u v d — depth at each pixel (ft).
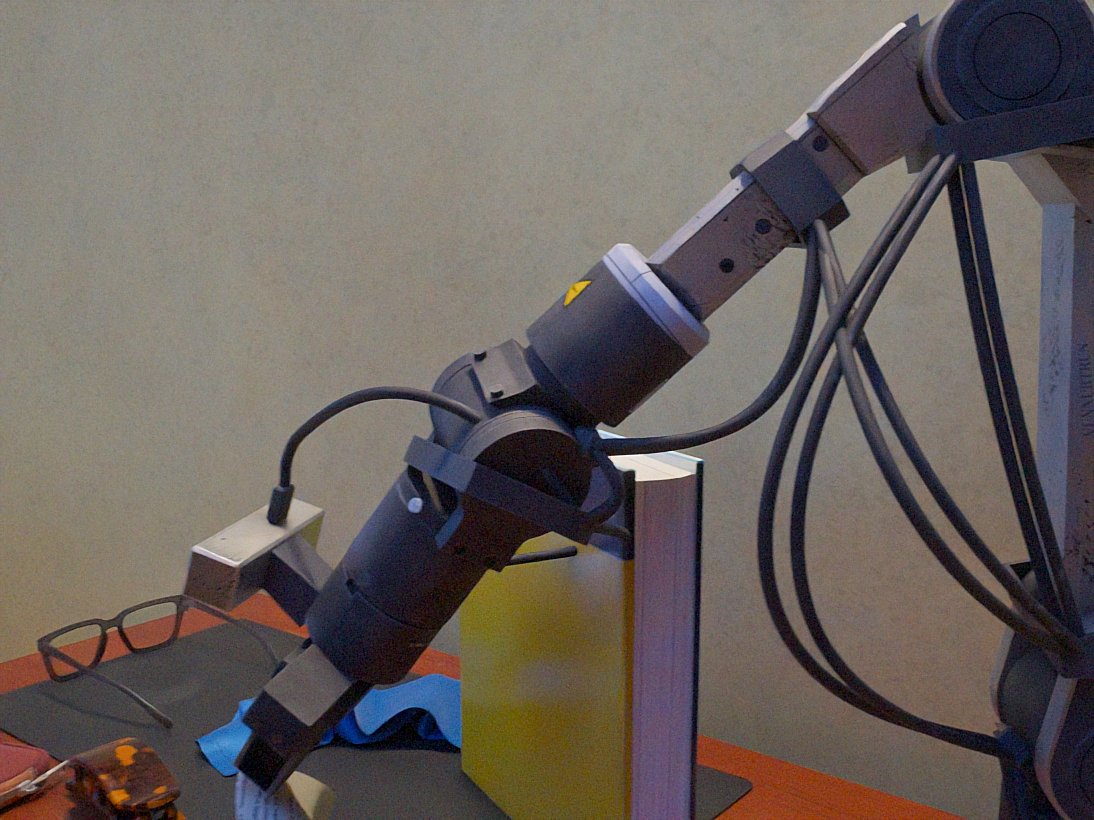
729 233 1.559
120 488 4.475
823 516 2.648
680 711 1.972
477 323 3.228
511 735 2.294
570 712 2.066
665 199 2.803
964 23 1.414
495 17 3.056
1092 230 1.495
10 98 4.637
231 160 3.809
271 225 3.723
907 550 2.533
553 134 2.986
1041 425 1.668
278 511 1.859
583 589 1.989
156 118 4.038
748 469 2.754
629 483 1.843
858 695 1.477
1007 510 2.387
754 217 1.553
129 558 4.498
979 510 2.423
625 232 2.887
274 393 3.818
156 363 4.219
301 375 3.721
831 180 1.534
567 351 1.591
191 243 3.999
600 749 1.979
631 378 1.598
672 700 1.959
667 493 1.889
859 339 1.397
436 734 2.700
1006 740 1.662
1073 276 1.521
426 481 1.726
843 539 2.624
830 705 2.695
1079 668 1.489
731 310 2.729
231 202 3.835
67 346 4.591
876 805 2.394
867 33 2.445
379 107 3.360
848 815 2.354
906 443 1.351
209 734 2.627
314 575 1.822
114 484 4.499
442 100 3.206
